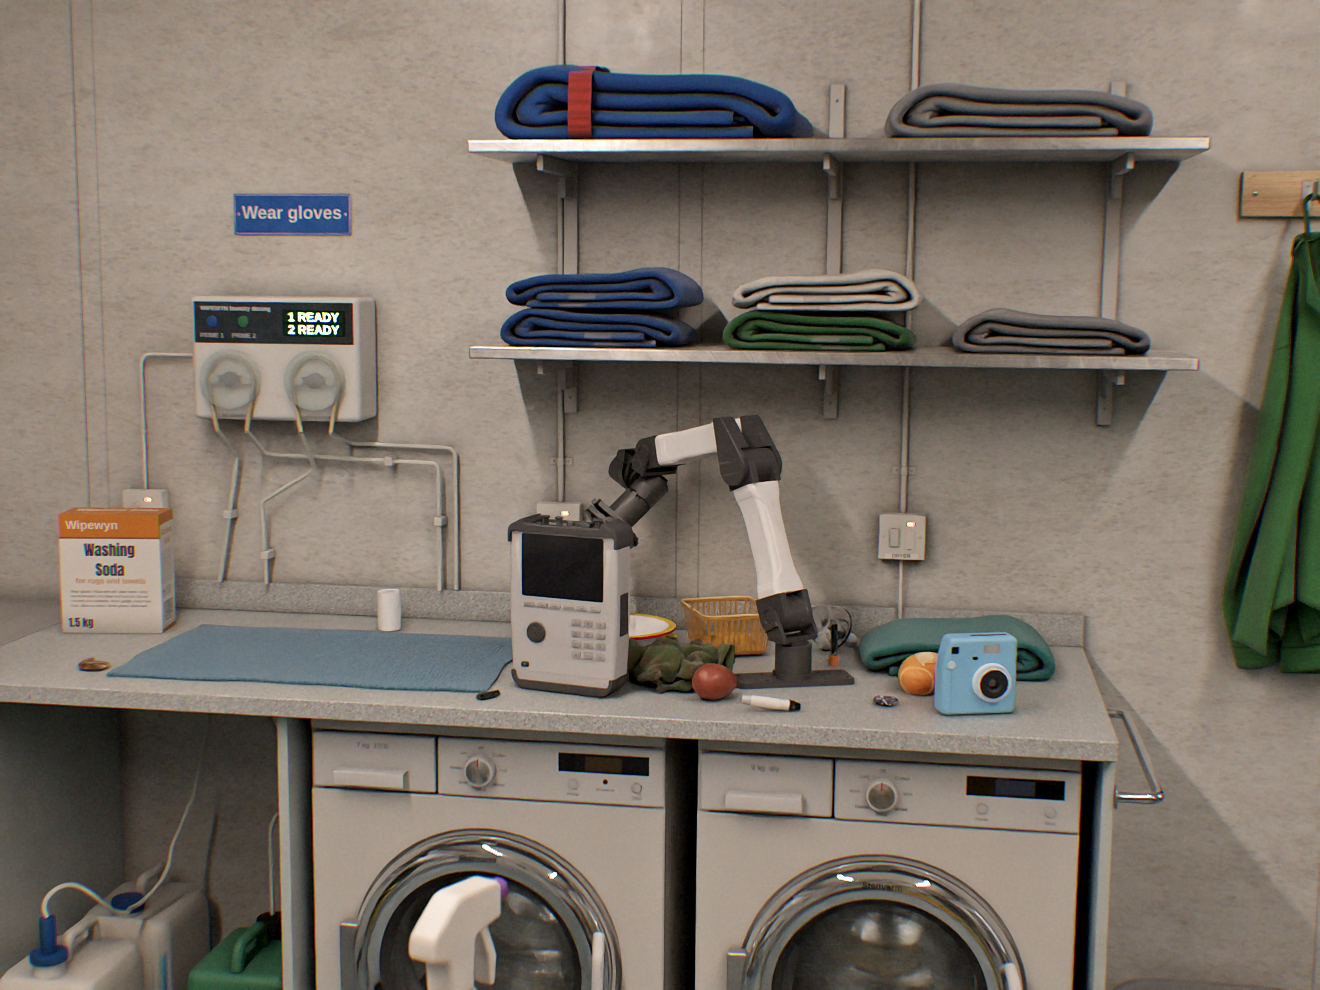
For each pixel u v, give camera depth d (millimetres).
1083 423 3081
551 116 2886
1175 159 2932
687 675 2757
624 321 2928
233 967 2989
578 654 2727
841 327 2874
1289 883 3129
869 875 2617
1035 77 3016
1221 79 2964
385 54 3208
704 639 3130
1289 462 2869
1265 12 2938
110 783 3451
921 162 3068
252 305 3200
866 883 2613
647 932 2737
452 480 3297
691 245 3158
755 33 3088
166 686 2774
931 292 3096
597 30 3135
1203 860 3150
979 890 2634
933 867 2647
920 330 3108
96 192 3342
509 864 2711
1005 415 3103
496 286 3231
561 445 3238
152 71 3289
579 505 3228
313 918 2897
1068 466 3096
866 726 2564
